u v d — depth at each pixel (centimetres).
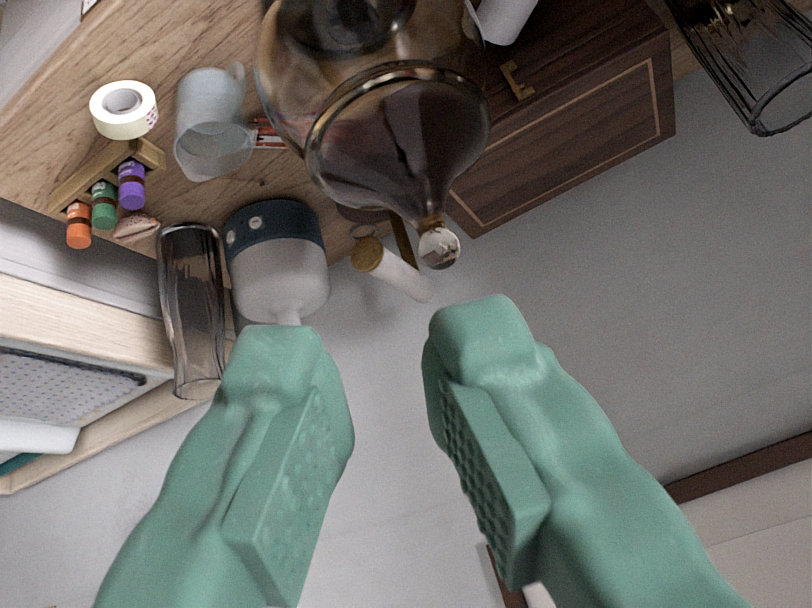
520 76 44.8
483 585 58.8
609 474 6.6
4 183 46.9
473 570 59.9
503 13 41.9
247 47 42.8
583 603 5.6
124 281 69.2
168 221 60.0
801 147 54.5
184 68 42.6
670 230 59.7
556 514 6.1
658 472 53.4
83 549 95.1
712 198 58.1
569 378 8.2
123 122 39.4
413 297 61.9
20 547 106.2
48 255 59.4
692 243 58.1
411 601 62.2
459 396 8.0
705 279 56.3
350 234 73.1
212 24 39.8
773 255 53.3
